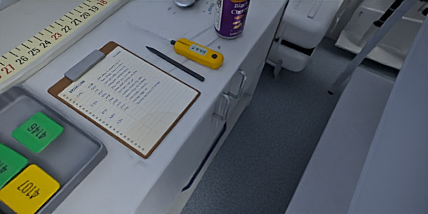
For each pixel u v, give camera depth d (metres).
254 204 1.142
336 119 1.126
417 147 0.291
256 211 1.127
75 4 0.570
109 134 0.425
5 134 0.419
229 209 1.126
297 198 0.942
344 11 1.555
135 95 0.466
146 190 0.382
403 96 0.403
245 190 1.172
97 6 0.569
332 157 1.032
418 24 1.413
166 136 0.429
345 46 1.543
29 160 0.398
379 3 1.438
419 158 0.277
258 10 0.612
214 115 0.681
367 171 0.363
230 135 1.314
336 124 1.112
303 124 1.366
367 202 0.317
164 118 0.442
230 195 1.157
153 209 0.608
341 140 1.073
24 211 0.339
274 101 1.438
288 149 1.287
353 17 1.535
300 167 1.240
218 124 0.845
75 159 0.401
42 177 0.362
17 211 0.339
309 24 1.124
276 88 1.487
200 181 1.185
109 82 0.479
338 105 1.165
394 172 0.301
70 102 0.453
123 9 0.595
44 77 0.485
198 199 1.143
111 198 0.375
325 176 0.990
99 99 0.458
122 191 0.381
